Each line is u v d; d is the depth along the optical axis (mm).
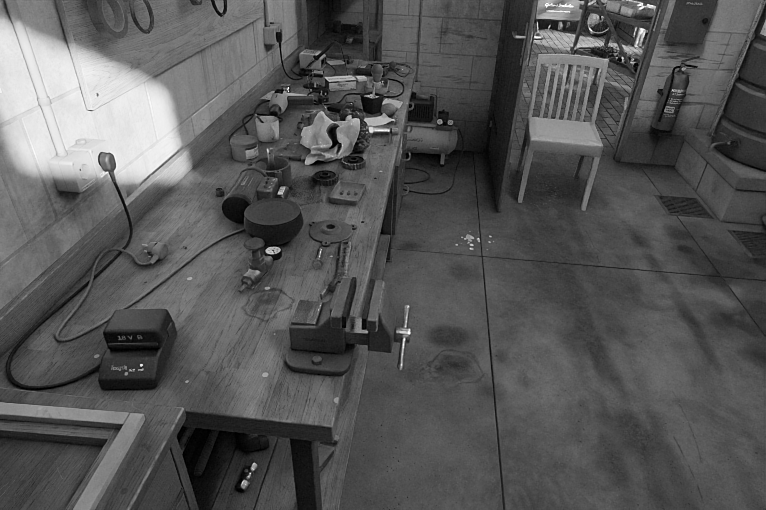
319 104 2371
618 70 5090
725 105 3521
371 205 1583
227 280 1245
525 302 2620
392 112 2235
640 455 1896
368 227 1473
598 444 1929
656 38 3648
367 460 1841
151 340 961
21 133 1090
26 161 1110
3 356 1017
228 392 961
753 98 3217
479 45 3797
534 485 1782
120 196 1330
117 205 1450
